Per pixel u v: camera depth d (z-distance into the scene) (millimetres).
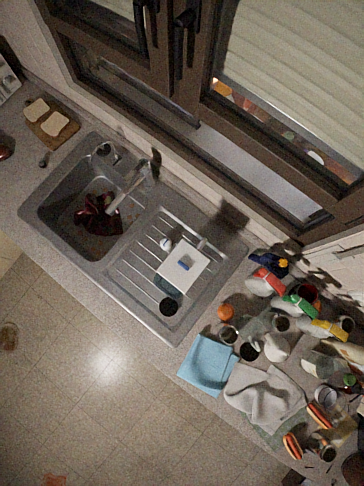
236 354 977
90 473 1640
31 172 1108
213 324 998
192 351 951
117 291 1013
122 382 1774
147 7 443
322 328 851
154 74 622
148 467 1660
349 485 868
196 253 802
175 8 442
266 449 908
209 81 567
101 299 1009
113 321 994
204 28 421
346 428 921
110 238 1226
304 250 865
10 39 971
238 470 1662
